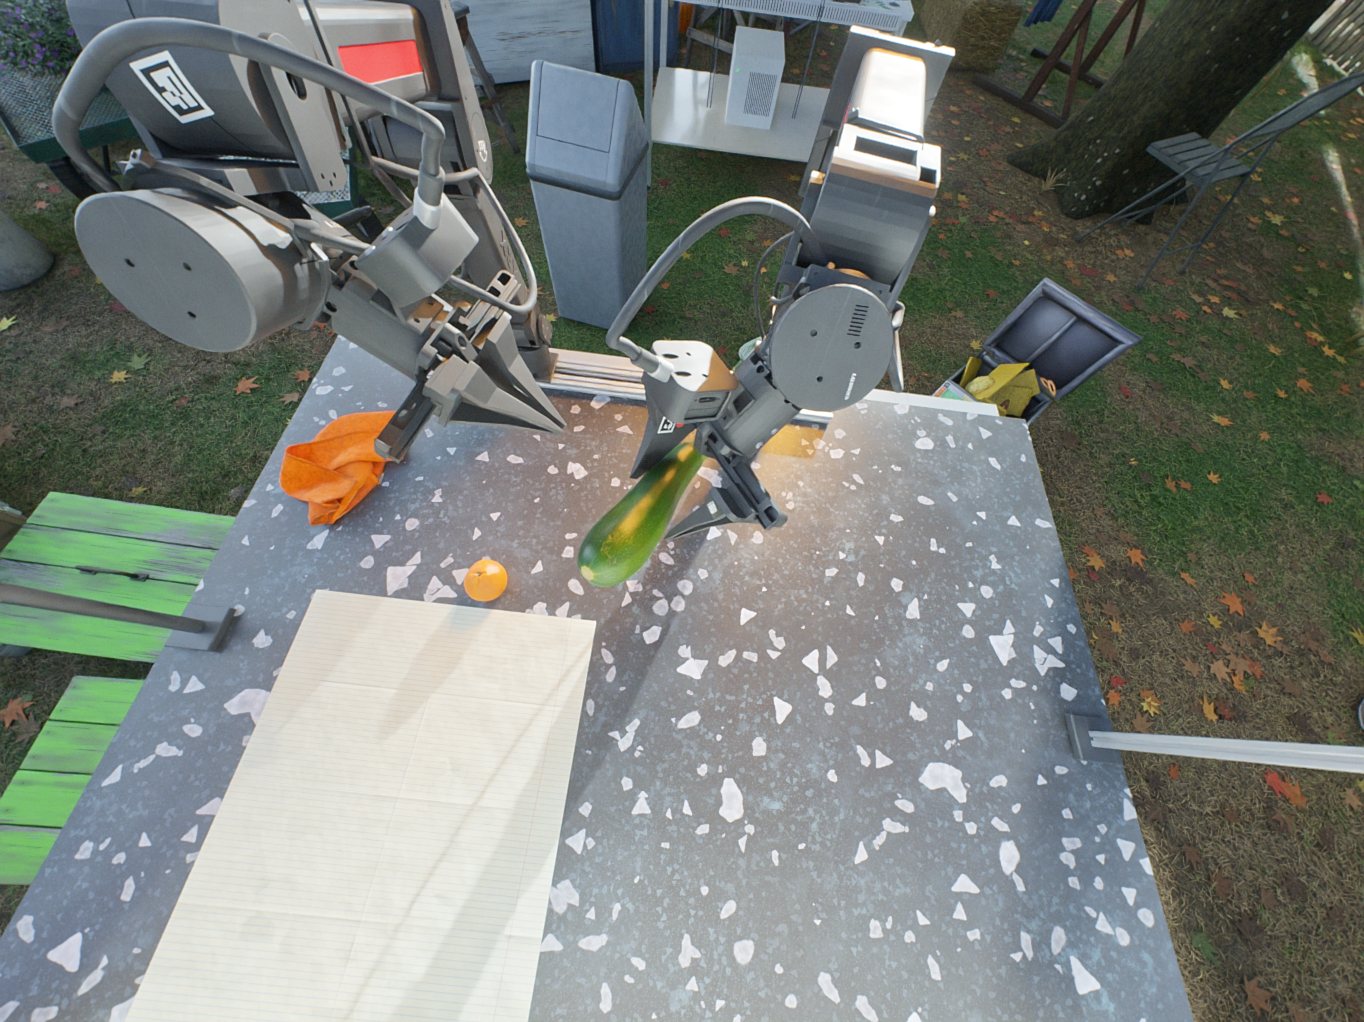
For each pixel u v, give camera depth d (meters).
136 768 0.515
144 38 0.144
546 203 1.583
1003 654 0.641
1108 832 0.557
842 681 0.610
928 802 0.557
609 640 0.611
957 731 0.594
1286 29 2.033
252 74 0.189
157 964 0.450
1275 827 1.397
